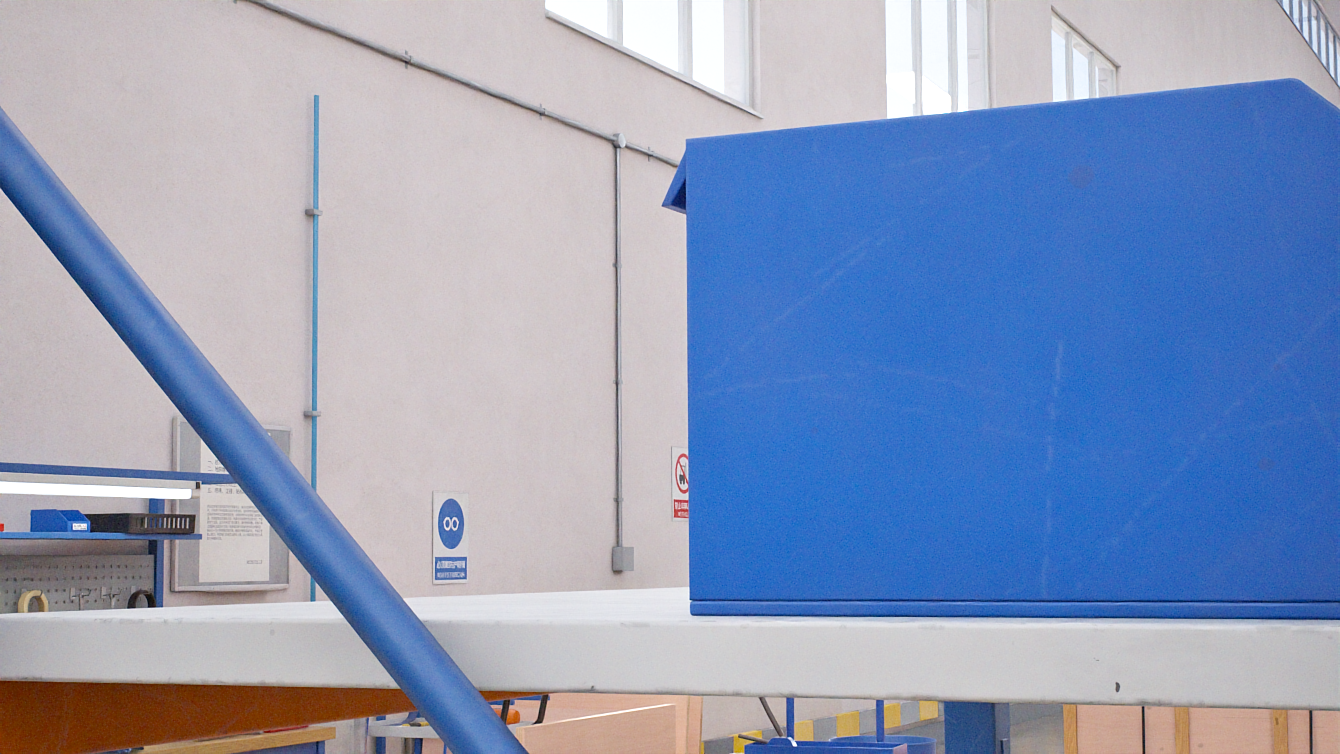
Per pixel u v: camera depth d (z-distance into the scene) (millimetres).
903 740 8923
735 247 547
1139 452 498
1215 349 493
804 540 533
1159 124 502
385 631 512
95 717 667
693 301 551
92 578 7078
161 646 573
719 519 543
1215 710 9860
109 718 673
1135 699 461
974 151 521
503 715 7944
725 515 542
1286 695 447
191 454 7624
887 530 523
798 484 534
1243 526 487
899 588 521
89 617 586
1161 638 459
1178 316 497
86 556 7056
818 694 492
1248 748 9789
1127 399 501
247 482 533
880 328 528
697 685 505
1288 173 489
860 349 530
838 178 536
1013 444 511
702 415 547
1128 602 497
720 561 542
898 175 529
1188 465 493
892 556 522
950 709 1529
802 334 537
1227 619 485
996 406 514
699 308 550
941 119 526
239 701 734
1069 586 503
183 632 570
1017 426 511
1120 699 462
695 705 9331
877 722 5874
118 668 579
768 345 541
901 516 522
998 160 518
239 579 7847
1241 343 490
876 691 486
